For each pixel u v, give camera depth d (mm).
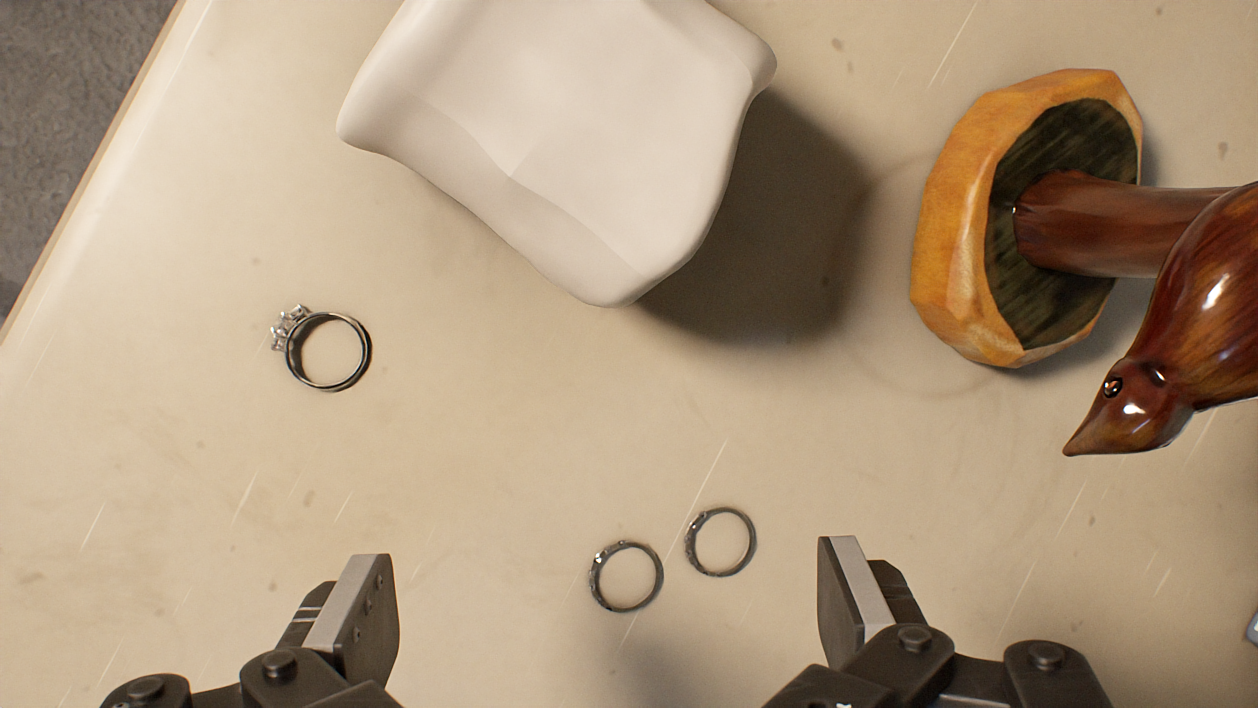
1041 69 313
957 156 297
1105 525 341
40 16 1012
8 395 255
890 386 315
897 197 307
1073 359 329
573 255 230
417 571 286
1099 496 338
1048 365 327
